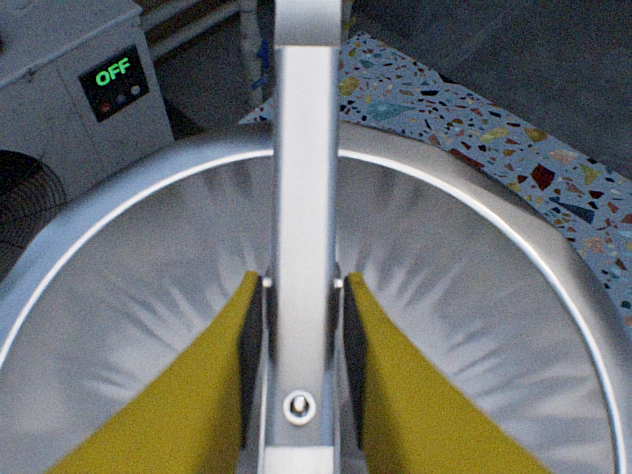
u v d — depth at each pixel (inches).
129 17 46.20
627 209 30.30
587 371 5.83
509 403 6.79
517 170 31.68
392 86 35.39
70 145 50.14
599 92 82.27
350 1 72.82
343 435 10.48
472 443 2.45
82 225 6.39
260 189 7.21
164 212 6.87
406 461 2.39
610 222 29.77
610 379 5.66
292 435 5.04
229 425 3.31
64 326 6.35
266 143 6.94
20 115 44.14
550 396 6.24
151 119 56.39
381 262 7.84
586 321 5.94
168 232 7.06
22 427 5.78
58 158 49.97
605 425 5.54
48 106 45.71
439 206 6.86
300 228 5.29
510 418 6.74
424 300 7.76
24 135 45.61
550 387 6.25
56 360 6.28
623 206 30.41
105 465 2.24
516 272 6.50
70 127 48.87
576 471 5.70
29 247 6.26
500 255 6.60
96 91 48.15
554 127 77.78
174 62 77.57
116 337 7.05
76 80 46.36
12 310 5.92
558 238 6.39
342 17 74.95
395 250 7.60
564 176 31.52
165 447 2.38
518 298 6.57
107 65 47.33
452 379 7.73
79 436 6.47
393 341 3.66
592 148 75.71
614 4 95.51
